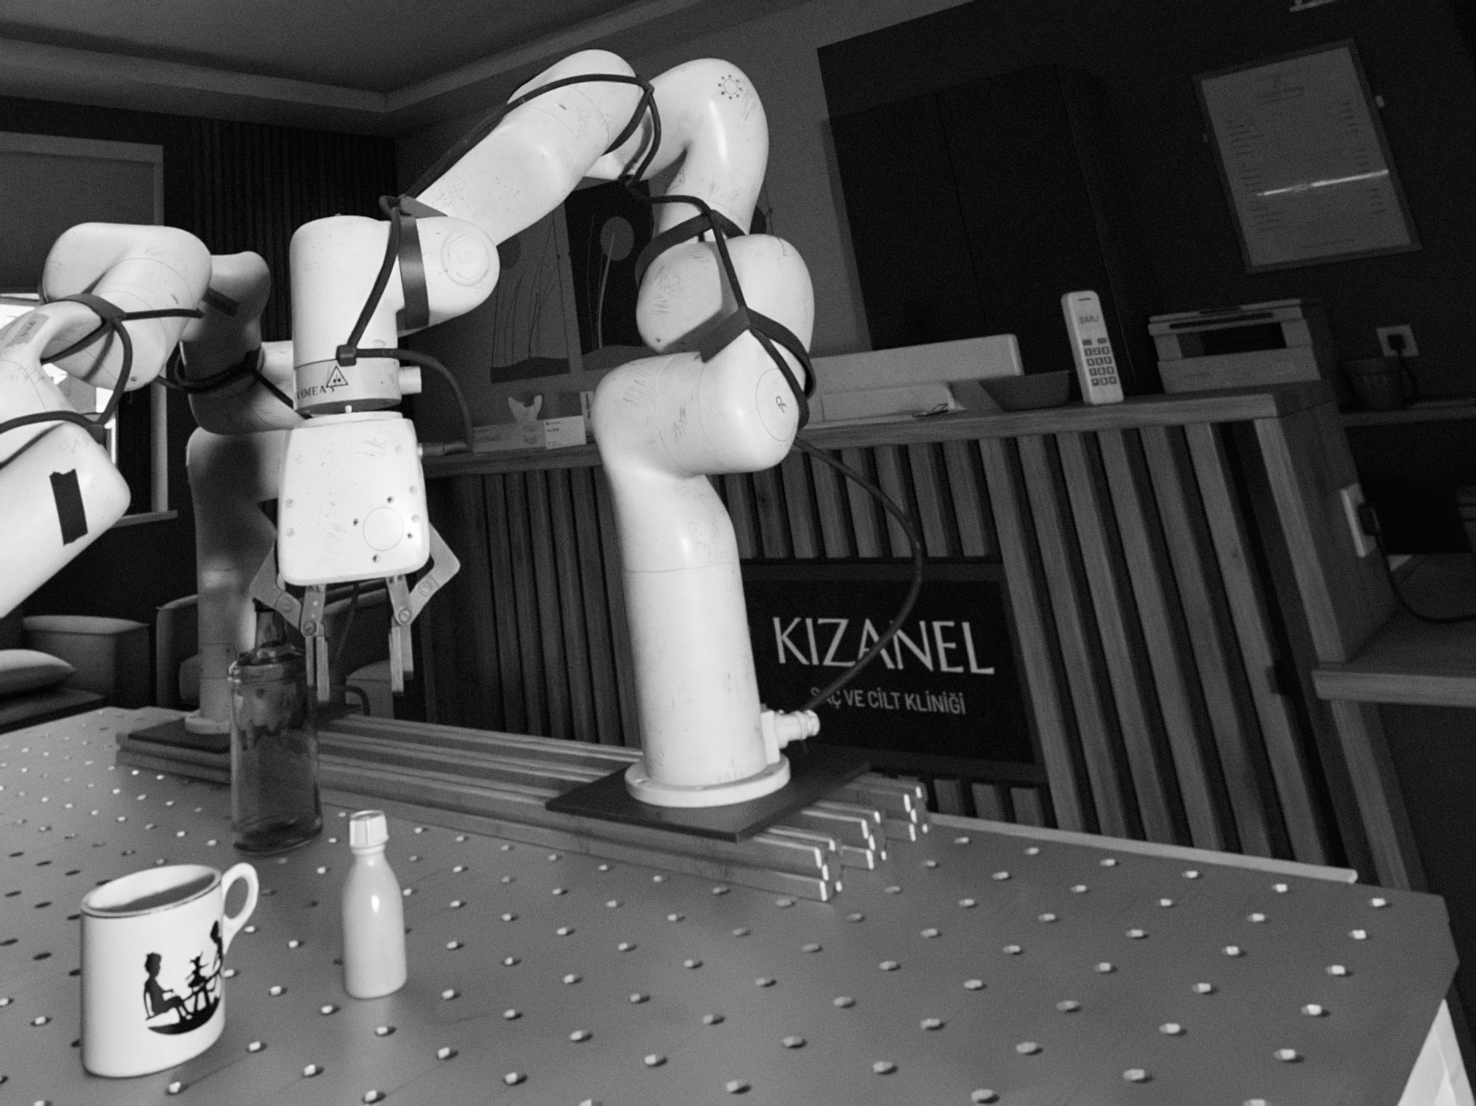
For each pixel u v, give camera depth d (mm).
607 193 5629
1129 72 4199
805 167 4975
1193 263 3973
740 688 942
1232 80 3969
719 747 920
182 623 4459
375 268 894
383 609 4009
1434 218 3570
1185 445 1800
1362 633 1572
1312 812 1617
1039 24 4432
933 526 2004
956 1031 627
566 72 1111
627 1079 617
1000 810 1878
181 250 1116
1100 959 685
